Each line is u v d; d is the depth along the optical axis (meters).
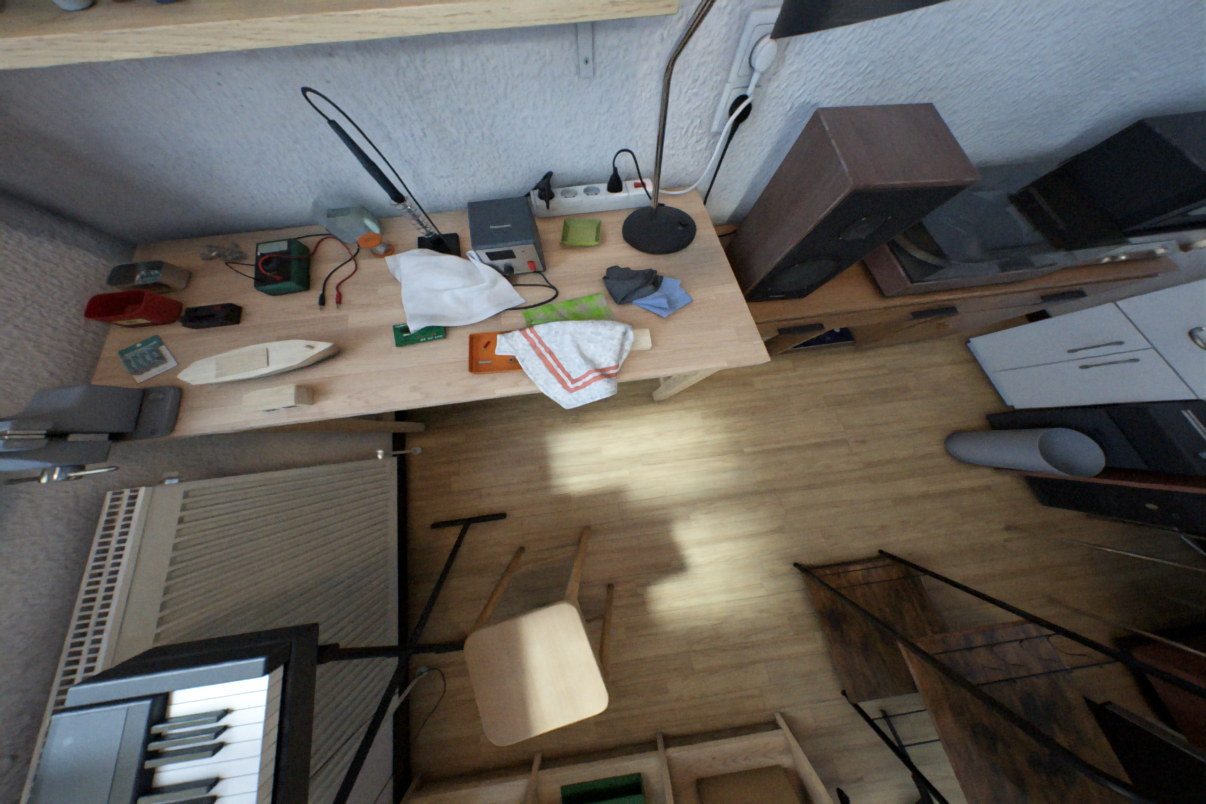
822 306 0.680
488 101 0.428
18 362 0.444
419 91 0.405
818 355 1.342
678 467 1.194
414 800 0.849
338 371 0.490
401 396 0.476
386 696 0.631
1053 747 0.454
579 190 0.558
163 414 0.455
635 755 0.886
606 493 1.165
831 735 0.938
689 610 1.043
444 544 1.112
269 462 0.738
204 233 0.588
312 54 0.355
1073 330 1.021
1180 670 0.868
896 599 1.011
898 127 0.386
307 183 0.514
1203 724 0.848
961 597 1.051
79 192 0.478
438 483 1.180
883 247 0.647
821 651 1.005
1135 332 0.907
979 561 1.085
